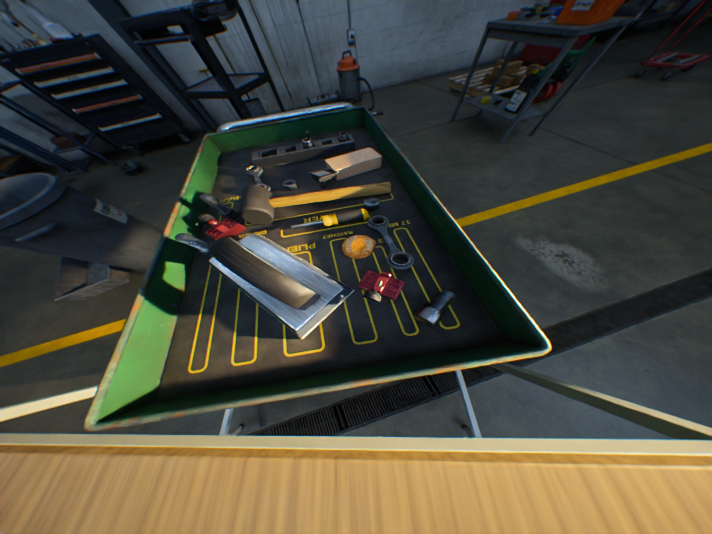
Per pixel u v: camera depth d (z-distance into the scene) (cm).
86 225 81.1
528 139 175.1
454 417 76.6
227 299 26.4
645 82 211.1
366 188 32.3
